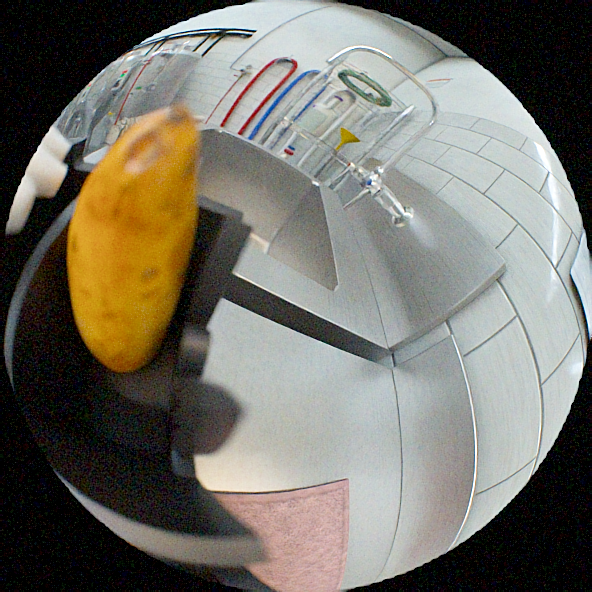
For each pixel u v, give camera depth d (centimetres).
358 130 90.0
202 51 45.5
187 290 10.3
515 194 12.9
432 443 14.4
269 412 12.9
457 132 25.7
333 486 10.6
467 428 11.8
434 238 27.1
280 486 9.4
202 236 7.8
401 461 16.0
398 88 75.4
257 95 102.3
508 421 7.9
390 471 14.4
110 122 42.3
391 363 28.0
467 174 23.6
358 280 34.5
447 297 22.0
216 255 5.3
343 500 9.9
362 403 18.5
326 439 13.8
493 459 6.4
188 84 79.0
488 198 19.0
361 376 20.8
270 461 10.5
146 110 60.7
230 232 5.2
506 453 5.1
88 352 6.1
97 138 81.5
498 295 15.9
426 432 16.0
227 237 5.2
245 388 13.0
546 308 7.7
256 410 12.5
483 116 14.4
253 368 14.4
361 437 15.7
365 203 51.4
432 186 32.6
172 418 5.0
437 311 22.7
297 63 72.9
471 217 22.4
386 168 36.3
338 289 28.5
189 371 5.6
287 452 11.5
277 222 79.3
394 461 15.6
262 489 8.7
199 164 59.4
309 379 16.7
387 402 20.9
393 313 29.7
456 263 22.1
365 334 26.1
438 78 30.6
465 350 18.2
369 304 31.9
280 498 8.4
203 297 5.9
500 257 15.3
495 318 15.6
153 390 8.5
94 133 71.6
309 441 13.0
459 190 25.5
